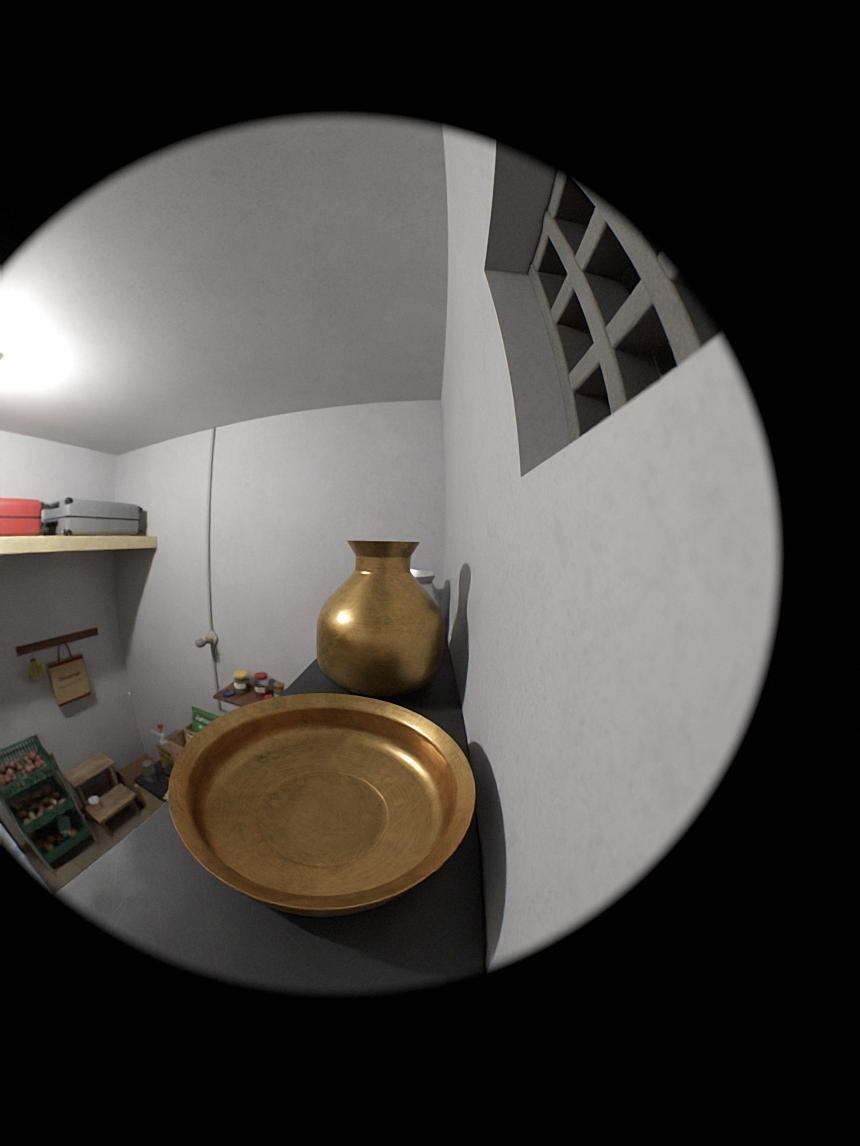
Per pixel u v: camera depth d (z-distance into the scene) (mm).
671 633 65
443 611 1188
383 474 1335
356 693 590
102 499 1812
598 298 130
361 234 406
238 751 338
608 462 111
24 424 1000
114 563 1951
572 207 101
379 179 260
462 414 626
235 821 234
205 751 280
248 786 294
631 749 71
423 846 201
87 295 427
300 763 352
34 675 1164
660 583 75
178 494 1701
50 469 1358
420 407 1266
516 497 278
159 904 116
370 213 346
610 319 130
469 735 402
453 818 188
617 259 98
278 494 1492
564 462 163
